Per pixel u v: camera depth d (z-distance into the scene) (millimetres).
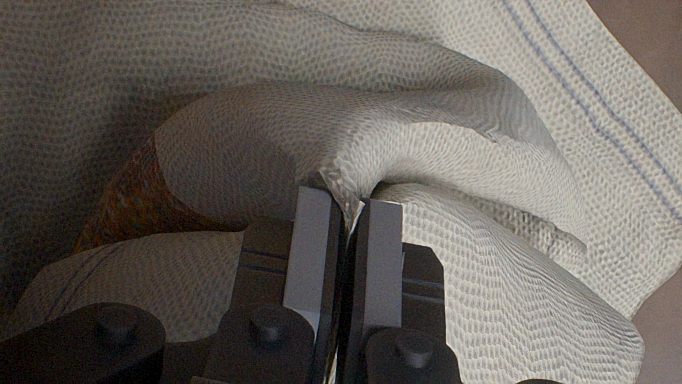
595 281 411
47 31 343
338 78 371
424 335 199
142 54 352
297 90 273
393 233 223
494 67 404
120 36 349
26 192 348
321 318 200
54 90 345
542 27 409
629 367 315
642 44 422
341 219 228
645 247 416
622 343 320
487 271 272
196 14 357
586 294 327
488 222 291
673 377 420
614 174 415
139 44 351
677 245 419
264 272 214
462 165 292
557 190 336
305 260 210
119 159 358
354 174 239
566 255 381
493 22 401
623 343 320
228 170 280
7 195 346
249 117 265
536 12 407
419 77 376
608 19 420
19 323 312
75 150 352
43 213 352
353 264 220
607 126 416
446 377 191
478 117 310
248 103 270
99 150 355
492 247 278
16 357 175
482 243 272
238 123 272
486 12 399
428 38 391
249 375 182
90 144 353
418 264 225
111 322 182
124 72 351
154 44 352
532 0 405
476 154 293
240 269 213
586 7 414
